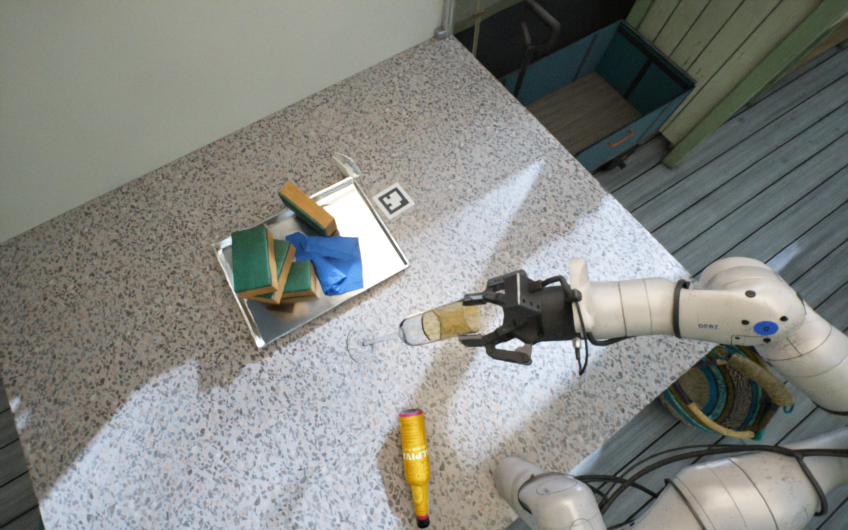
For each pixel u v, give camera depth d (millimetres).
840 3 1163
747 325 349
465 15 1507
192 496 746
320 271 896
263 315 879
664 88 1634
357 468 769
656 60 1600
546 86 1756
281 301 892
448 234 964
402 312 888
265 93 1029
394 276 920
